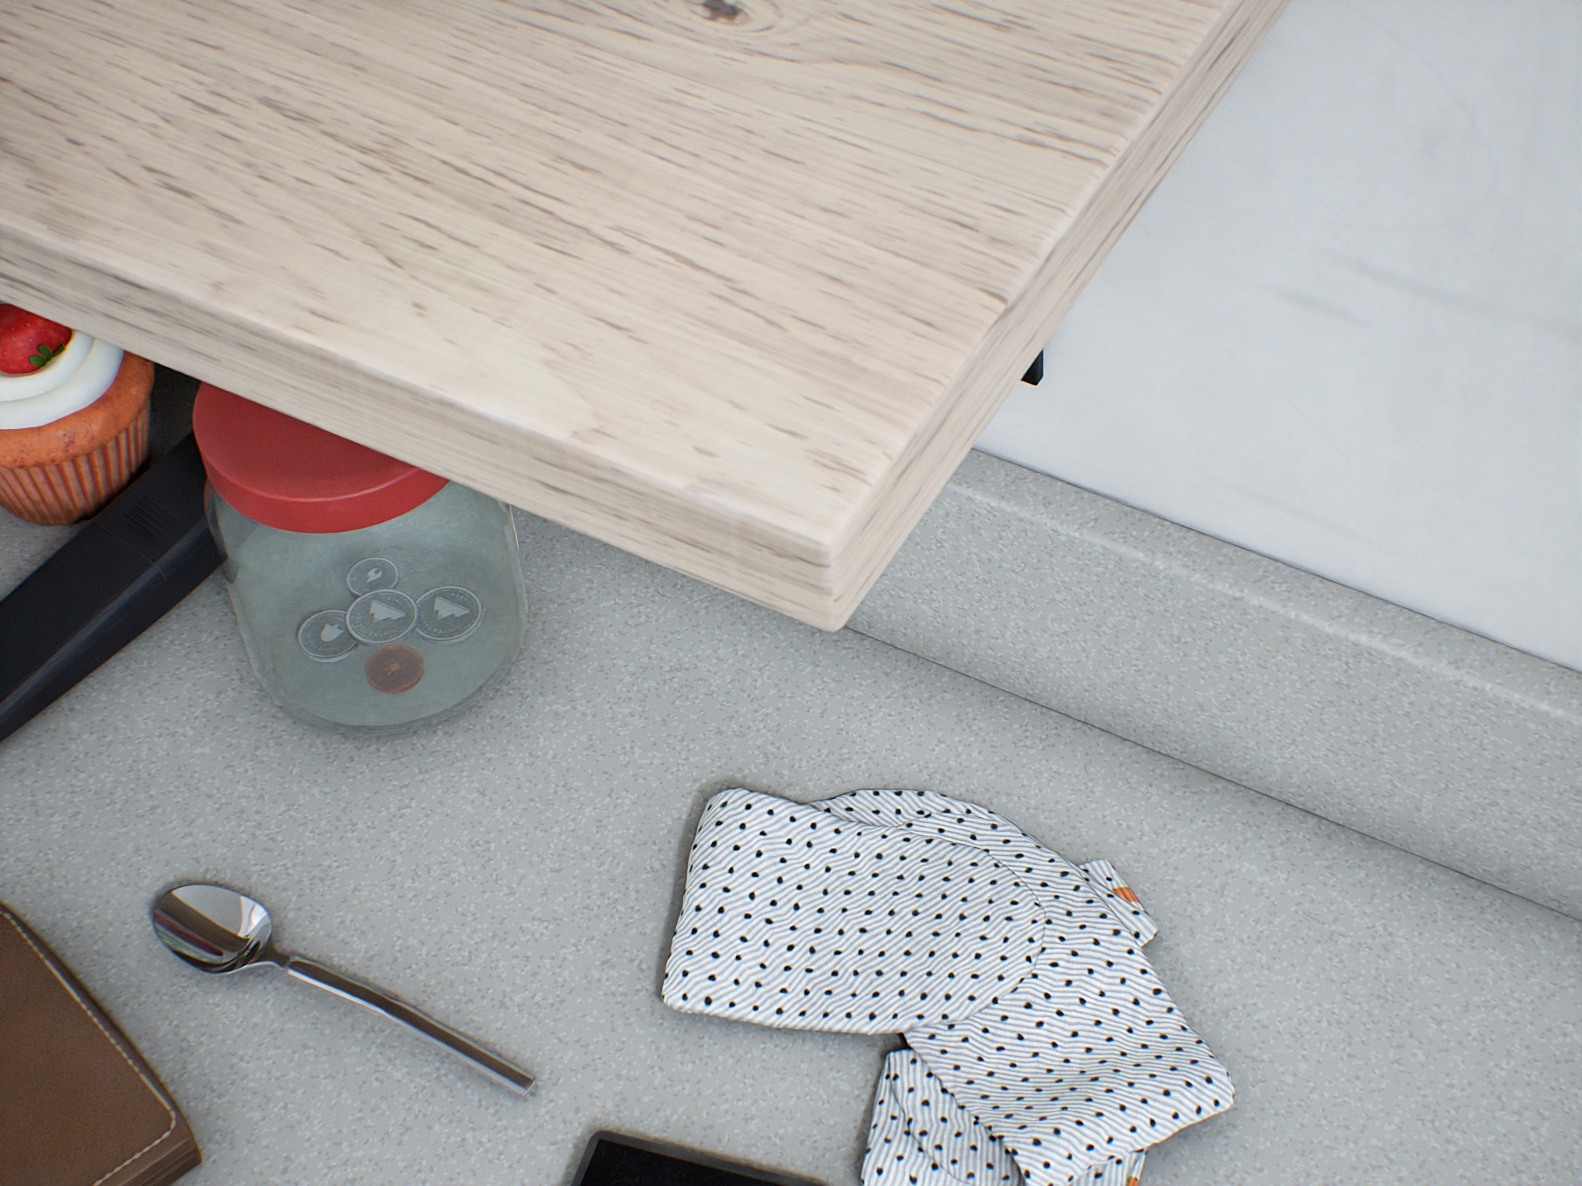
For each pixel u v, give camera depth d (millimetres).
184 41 670
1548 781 861
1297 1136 859
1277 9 693
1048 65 650
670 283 612
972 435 612
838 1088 876
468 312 609
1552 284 756
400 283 616
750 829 915
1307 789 922
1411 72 731
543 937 915
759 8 668
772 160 635
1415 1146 855
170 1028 901
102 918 928
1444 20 715
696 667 981
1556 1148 852
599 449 583
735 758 956
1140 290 833
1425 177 752
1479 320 777
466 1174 864
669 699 973
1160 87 644
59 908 931
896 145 636
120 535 998
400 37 667
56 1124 860
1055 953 886
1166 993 880
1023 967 880
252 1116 880
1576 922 901
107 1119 861
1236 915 908
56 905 932
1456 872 915
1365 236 777
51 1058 875
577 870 931
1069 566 904
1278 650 881
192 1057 894
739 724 965
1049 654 940
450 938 917
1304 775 918
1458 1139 856
